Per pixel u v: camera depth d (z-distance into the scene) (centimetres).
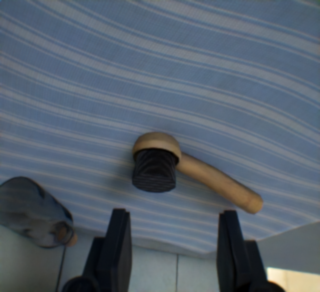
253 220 34.6
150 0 15.0
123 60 18.0
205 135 23.1
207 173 25.0
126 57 17.8
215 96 19.8
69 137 24.4
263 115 20.9
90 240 53.9
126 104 21.0
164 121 22.1
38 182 30.8
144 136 22.1
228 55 17.3
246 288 12.8
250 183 28.2
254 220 34.6
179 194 30.9
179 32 16.3
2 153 27.0
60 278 49.5
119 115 21.9
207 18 15.6
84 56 18.0
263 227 35.9
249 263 13.0
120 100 20.7
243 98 19.8
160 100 20.5
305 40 16.2
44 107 21.8
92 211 35.6
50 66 18.7
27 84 20.1
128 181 29.5
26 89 20.5
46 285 48.0
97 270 12.8
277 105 20.1
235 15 15.3
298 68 17.6
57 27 16.6
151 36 16.6
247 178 27.6
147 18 15.8
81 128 23.4
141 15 15.7
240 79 18.6
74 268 51.0
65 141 24.9
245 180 27.9
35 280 47.5
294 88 18.9
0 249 46.6
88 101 21.0
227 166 26.2
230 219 15.4
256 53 17.0
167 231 39.0
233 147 24.0
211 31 16.1
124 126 22.9
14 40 17.4
